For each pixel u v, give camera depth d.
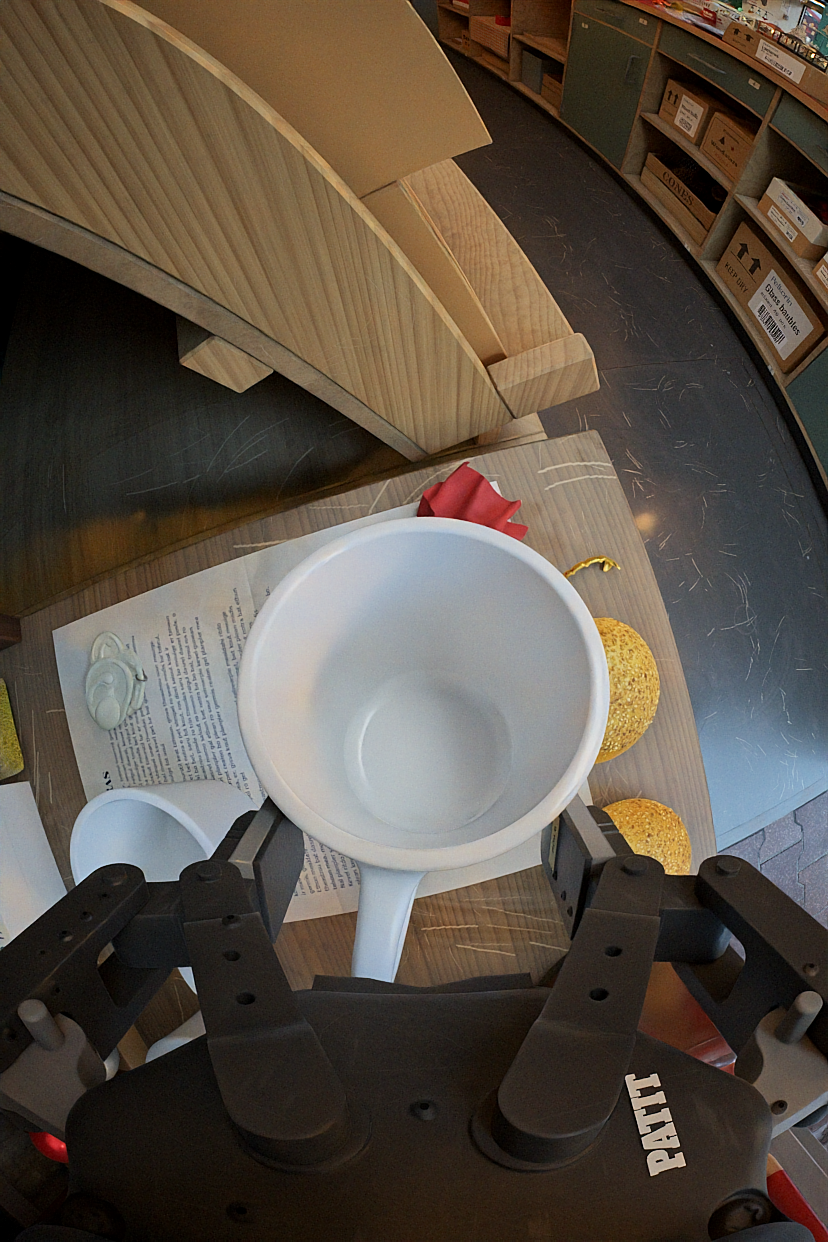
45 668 0.300
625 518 0.282
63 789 0.291
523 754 0.170
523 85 1.281
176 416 0.397
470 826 0.158
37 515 0.401
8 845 0.245
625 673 0.239
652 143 0.989
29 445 0.411
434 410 0.272
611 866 0.087
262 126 0.080
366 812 0.172
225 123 0.075
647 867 0.082
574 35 0.714
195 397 0.398
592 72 0.842
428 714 0.200
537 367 0.254
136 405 0.403
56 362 0.421
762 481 1.136
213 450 0.390
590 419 1.184
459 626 0.169
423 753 0.194
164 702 0.290
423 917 0.268
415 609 0.163
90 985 0.061
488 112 1.365
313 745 0.155
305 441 0.385
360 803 0.179
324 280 0.153
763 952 0.056
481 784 0.188
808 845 1.035
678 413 1.170
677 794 0.264
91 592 0.302
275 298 0.155
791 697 1.078
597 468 0.286
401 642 0.180
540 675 0.149
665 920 0.078
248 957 0.060
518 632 0.150
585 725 0.109
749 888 0.070
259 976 0.056
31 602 0.392
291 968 0.270
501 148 1.323
